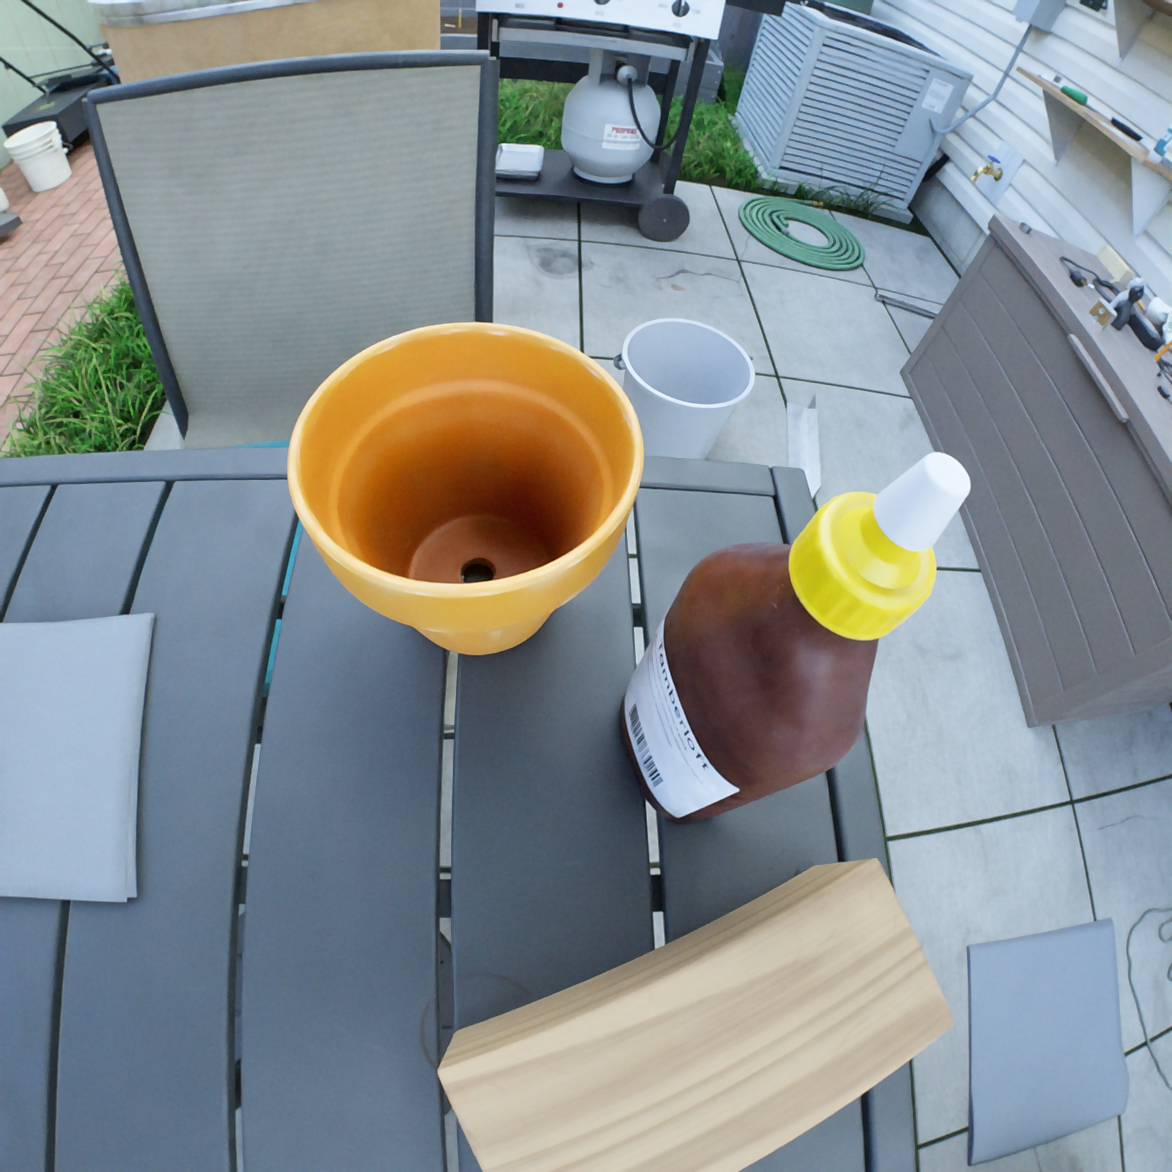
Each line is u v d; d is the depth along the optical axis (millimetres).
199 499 335
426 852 267
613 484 259
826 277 1883
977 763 1106
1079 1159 717
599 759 302
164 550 315
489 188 554
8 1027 178
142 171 448
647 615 345
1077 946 931
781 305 1734
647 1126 172
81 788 239
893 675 1174
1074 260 1153
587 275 1655
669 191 1665
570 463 291
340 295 623
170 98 404
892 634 1221
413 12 643
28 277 1410
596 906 267
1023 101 1567
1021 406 1189
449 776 959
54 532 306
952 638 1242
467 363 270
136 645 281
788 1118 177
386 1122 203
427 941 247
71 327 1195
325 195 530
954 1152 731
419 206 562
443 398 278
